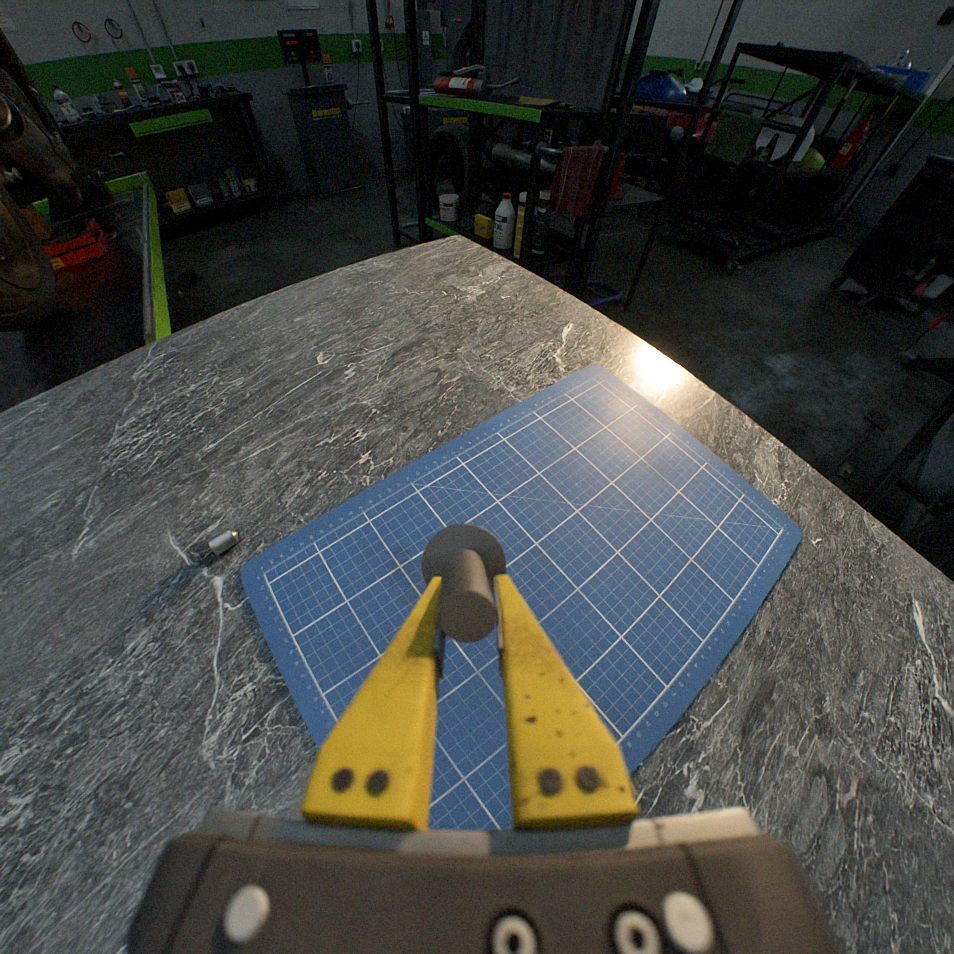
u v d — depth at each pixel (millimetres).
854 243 3123
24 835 161
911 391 1605
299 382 399
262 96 2525
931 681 221
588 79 913
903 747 198
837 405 1493
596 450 346
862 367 1703
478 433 354
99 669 221
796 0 2486
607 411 376
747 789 191
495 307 491
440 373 406
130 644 233
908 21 2086
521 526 299
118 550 276
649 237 1502
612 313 1814
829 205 2629
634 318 1800
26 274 691
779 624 252
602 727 65
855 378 1635
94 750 191
